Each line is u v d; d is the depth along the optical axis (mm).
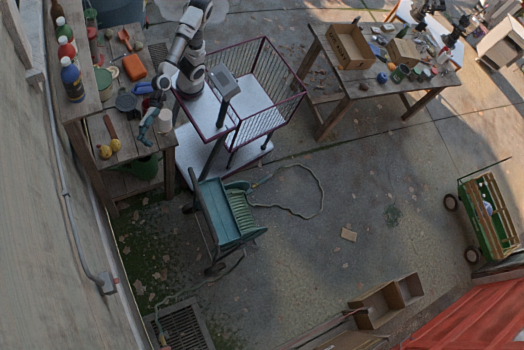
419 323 2943
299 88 2997
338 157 3079
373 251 2959
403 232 3118
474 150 3816
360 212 3011
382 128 3355
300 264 2713
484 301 2706
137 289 2280
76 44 1197
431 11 2697
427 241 3193
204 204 1639
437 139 3611
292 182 2865
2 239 458
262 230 2155
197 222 2440
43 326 531
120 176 2189
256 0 3290
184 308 2350
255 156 2644
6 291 408
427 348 2388
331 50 2326
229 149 2153
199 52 1498
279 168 2792
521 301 2234
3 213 485
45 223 734
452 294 3150
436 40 2965
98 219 1744
